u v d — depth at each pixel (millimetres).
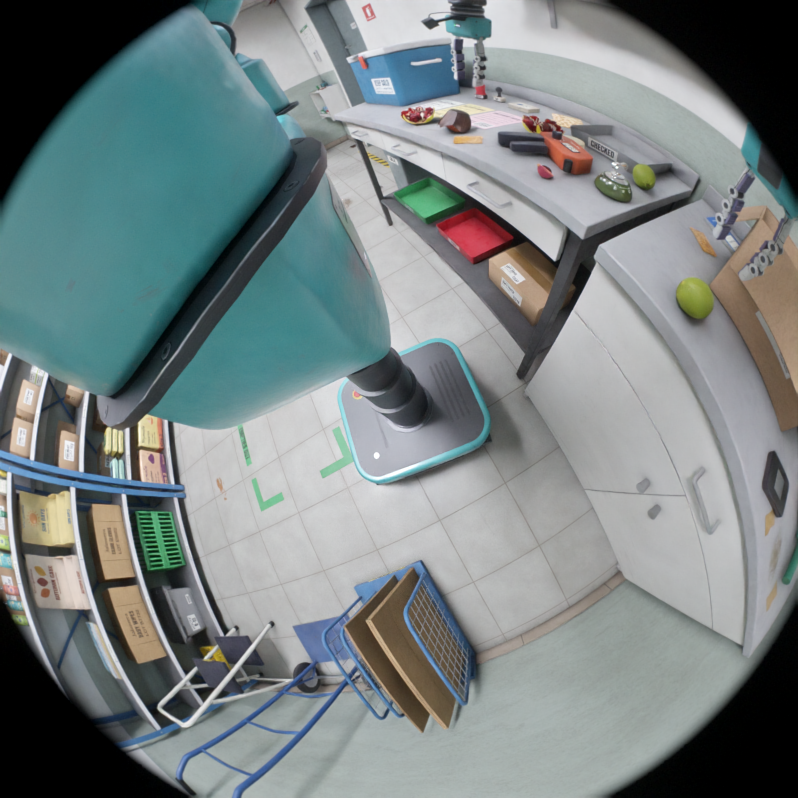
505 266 927
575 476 968
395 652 549
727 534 176
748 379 162
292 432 1377
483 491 1061
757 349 145
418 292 1419
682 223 253
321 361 185
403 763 273
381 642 553
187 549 1244
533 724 293
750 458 138
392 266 1526
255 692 611
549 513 958
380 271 1537
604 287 354
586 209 315
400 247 1560
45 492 510
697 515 271
